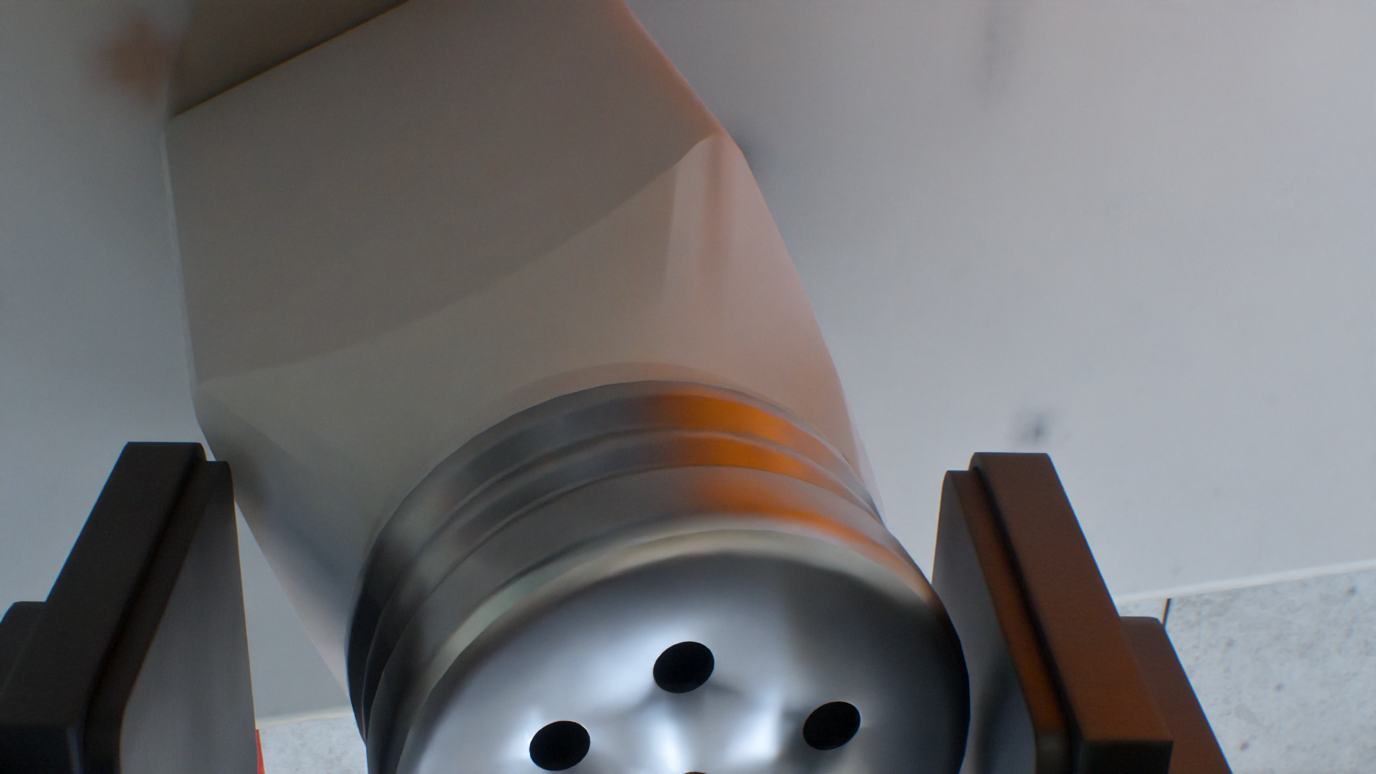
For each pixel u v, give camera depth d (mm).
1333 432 244
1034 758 111
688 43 197
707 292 137
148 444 140
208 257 159
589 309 135
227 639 143
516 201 145
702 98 200
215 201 167
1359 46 214
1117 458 239
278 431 140
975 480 138
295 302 147
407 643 119
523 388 132
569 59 161
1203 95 213
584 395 127
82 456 208
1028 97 209
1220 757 120
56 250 194
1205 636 1501
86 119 188
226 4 184
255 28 186
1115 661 115
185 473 137
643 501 116
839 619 119
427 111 164
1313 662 1543
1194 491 244
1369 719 1595
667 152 142
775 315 140
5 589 215
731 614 117
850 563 117
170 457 138
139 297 199
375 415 136
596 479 120
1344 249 229
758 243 141
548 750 167
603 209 139
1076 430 235
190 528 131
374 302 142
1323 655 1541
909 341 223
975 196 214
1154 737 108
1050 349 228
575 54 161
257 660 227
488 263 139
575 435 124
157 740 121
